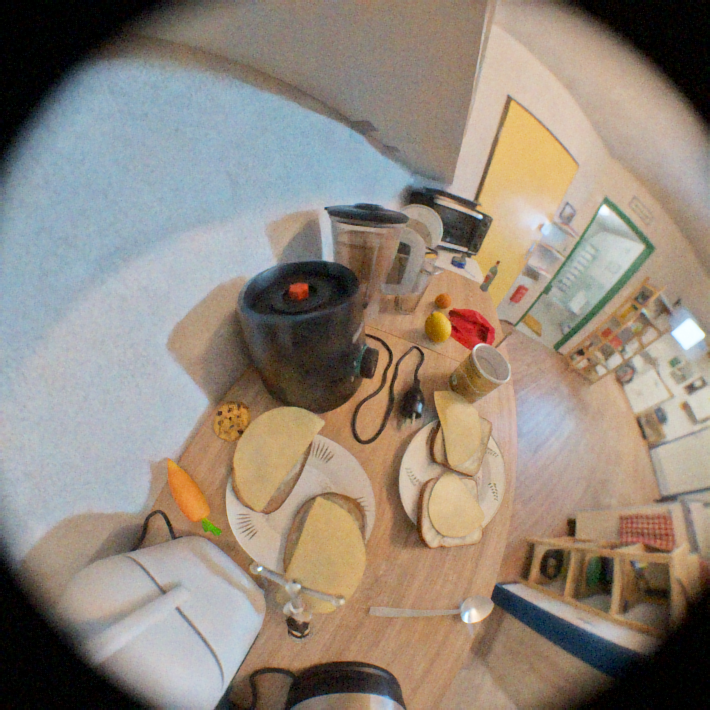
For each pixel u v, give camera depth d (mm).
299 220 254
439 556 137
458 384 281
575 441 958
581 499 592
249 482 157
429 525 147
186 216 95
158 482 126
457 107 79
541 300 2957
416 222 541
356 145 235
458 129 134
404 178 593
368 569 127
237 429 214
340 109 126
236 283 206
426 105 93
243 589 66
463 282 643
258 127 83
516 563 430
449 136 170
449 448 216
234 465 165
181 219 92
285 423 212
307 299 186
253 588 75
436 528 143
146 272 84
